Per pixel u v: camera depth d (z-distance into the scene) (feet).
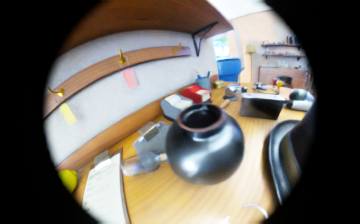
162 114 1.021
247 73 6.375
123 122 0.704
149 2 0.230
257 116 0.468
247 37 4.120
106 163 0.426
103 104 0.572
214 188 0.231
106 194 0.203
